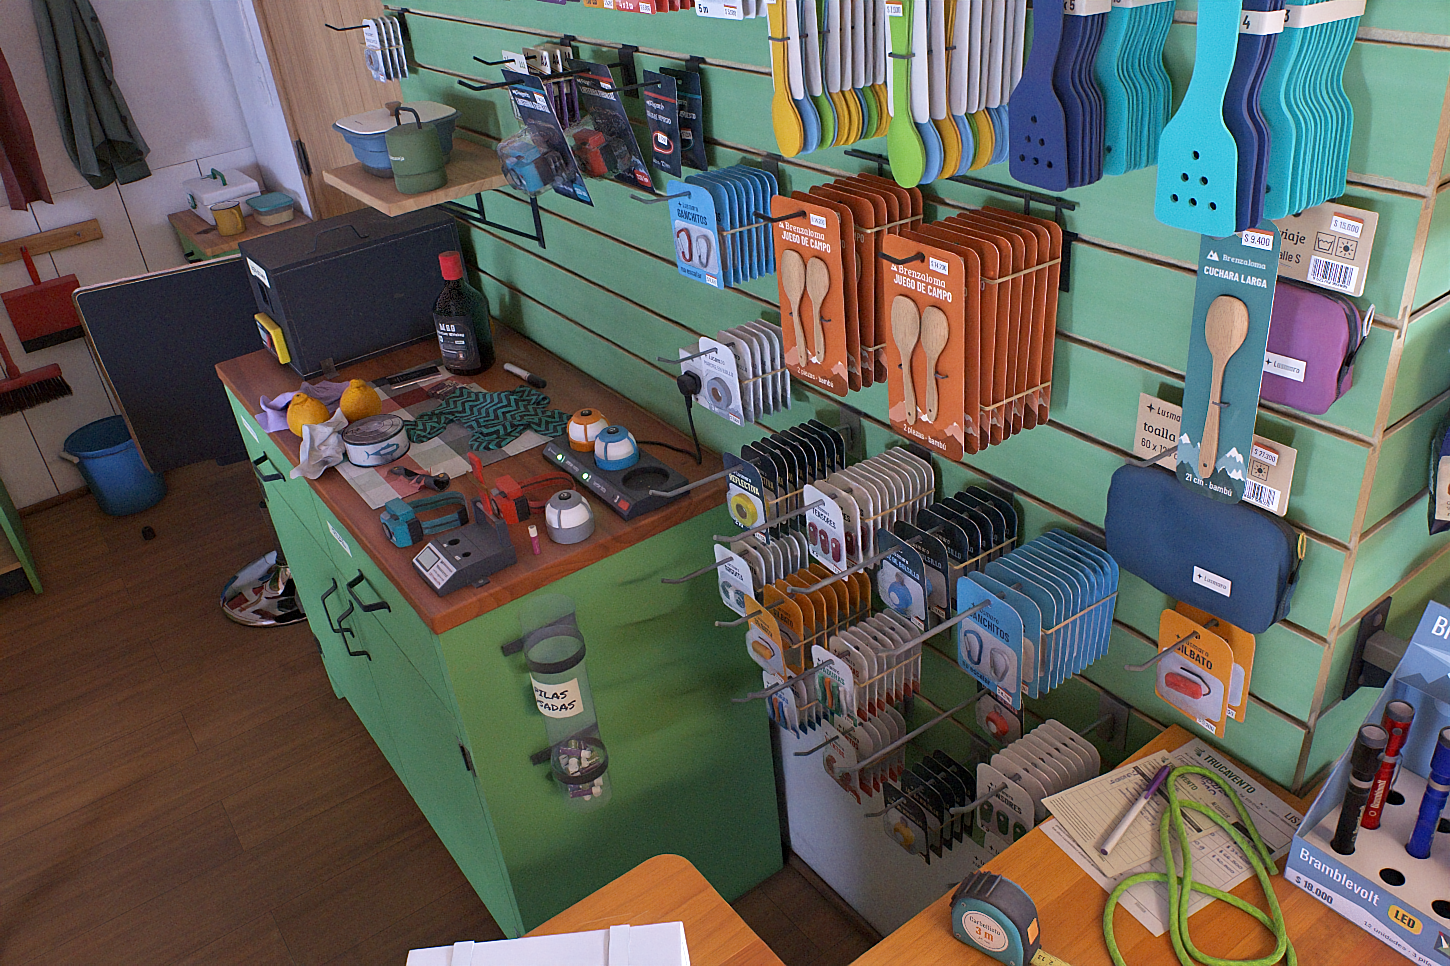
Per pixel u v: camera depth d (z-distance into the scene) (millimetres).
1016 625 1077
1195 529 985
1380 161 796
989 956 957
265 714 2706
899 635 1395
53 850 2383
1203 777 1102
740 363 1447
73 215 3436
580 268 1937
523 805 1713
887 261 1043
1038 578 1115
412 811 2392
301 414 1927
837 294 1147
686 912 1025
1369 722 971
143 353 2507
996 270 993
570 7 1638
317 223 2288
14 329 3456
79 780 2563
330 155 2979
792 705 1627
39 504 3676
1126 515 1042
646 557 1672
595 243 1856
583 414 1775
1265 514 945
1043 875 1023
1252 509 951
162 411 2619
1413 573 1063
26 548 3346
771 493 1383
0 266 3371
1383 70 771
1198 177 729
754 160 1412
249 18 3134
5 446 3562
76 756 2635
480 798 1694
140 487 3586
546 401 1995
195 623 3058
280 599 3076
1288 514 969
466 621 1518
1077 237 1061
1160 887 998
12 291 3382
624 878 1064
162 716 2733
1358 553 954
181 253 3660
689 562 1727
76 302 2362
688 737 1875
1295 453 903
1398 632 1094
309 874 2268
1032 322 1067
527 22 1763
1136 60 853
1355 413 884
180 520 3548
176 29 3411
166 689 2822
